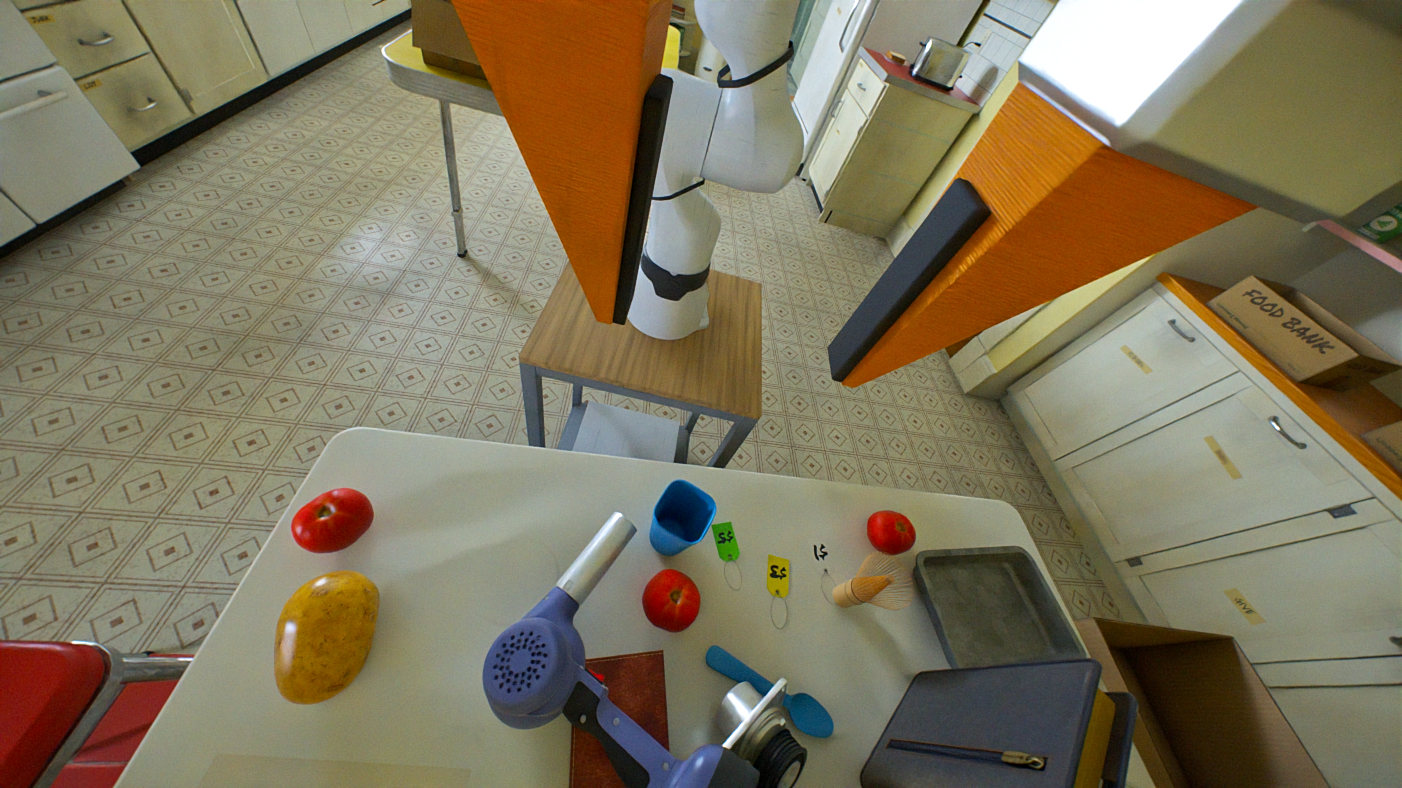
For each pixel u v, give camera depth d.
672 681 0.441
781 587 0.530
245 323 1.400
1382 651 1.025
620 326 0.751
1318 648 1.115
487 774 0.365
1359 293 1.447
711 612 0.491
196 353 1.299
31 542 0.945
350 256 1.691
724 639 0.478
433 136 2.377
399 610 0.418
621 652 0.445
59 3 1.337
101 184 1.464
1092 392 1.751
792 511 0.601
